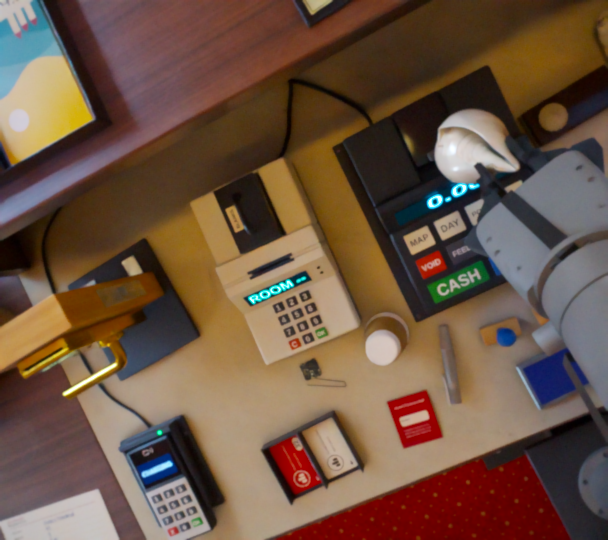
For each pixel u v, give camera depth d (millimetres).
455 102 714
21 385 943
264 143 843
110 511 935
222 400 887
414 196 712
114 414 919
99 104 543
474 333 816
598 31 727
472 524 1603
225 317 875
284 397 870
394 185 734
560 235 365
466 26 784
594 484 863
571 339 331
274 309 789
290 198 758
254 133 844
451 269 770
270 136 841
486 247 434
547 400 795
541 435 1540
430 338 827
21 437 951
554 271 352
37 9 536
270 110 838
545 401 796
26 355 637
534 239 394
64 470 943
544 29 768
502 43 778
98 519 939
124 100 538
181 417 891
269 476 885
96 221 897
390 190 735
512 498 1579
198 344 886
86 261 905
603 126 766
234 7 514
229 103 533
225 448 893
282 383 869
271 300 790
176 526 875
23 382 942
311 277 771
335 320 780
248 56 516
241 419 884
